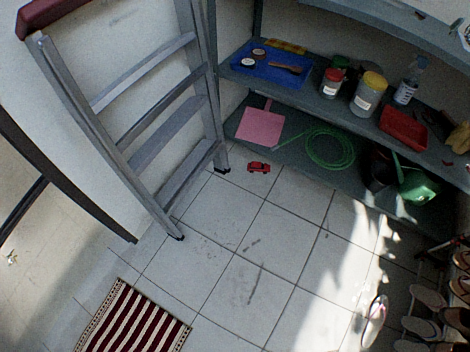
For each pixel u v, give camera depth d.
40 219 1.038
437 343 0.482
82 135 0.517
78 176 0.557
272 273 0.945
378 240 1.010
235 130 1.224
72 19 0.346
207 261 0.970
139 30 0.515
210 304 0.876
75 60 0.404
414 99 0.856
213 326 0.829
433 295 0.777
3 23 0.231
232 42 0.964
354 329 0.804
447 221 0.945
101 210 0.699
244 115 1.257
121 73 0.540
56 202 1.095
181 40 0.565
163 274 0.934
